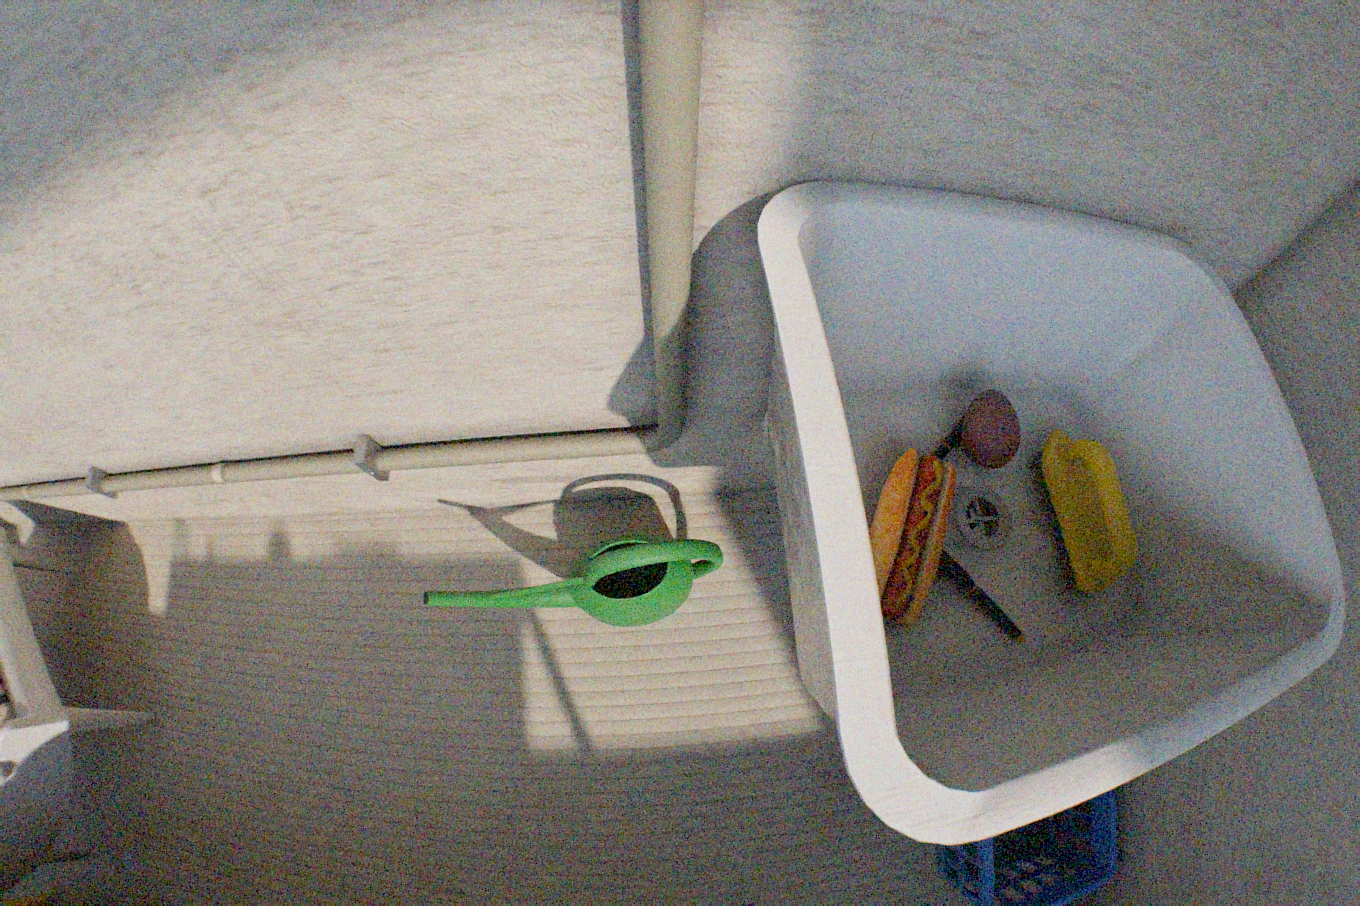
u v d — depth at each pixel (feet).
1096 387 1.537
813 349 0.858
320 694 2.633
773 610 2.893
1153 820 1.578
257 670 2.656
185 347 1.272
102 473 2.026
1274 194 0.825
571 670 2.759
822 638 0.956
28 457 1.716
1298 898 0.681
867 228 1.061
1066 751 0.619
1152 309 1.225
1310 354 0.997
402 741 2.562
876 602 0.705
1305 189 0.763
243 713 2.538
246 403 1.660
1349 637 0.820
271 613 2.806
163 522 3.011
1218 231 1.025
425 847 2.325
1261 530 0.901
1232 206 0.918
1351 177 0.645
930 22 0.661
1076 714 0.766
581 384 1.834
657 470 2.708
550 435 2.212
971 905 2.162
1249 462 0.946
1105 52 0.632
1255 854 0.961
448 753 2.553
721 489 3.086
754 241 1.227
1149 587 1.301
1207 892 1.116
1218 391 1.042
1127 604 1.341
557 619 2.868
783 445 1.277
